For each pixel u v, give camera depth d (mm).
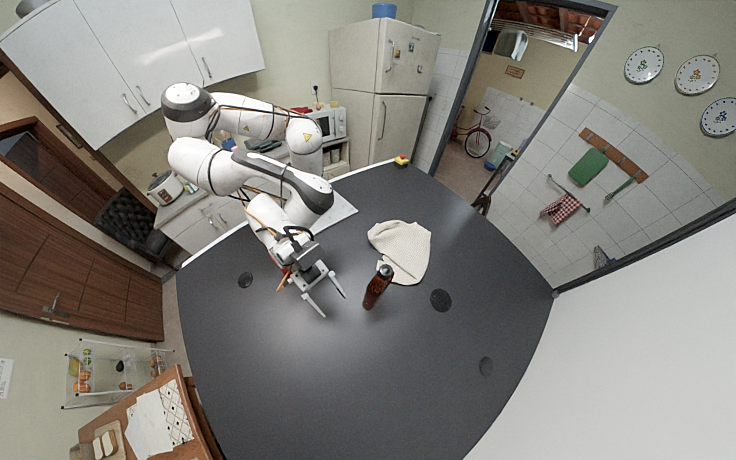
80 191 775
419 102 939
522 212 1102
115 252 1056
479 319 487
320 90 1047
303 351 471
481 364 414
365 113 978
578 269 713
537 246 1097
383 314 515
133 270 1152
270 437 351
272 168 282
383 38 472
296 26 540
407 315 510
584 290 343
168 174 739
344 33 564
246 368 443
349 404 400
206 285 577
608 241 508
